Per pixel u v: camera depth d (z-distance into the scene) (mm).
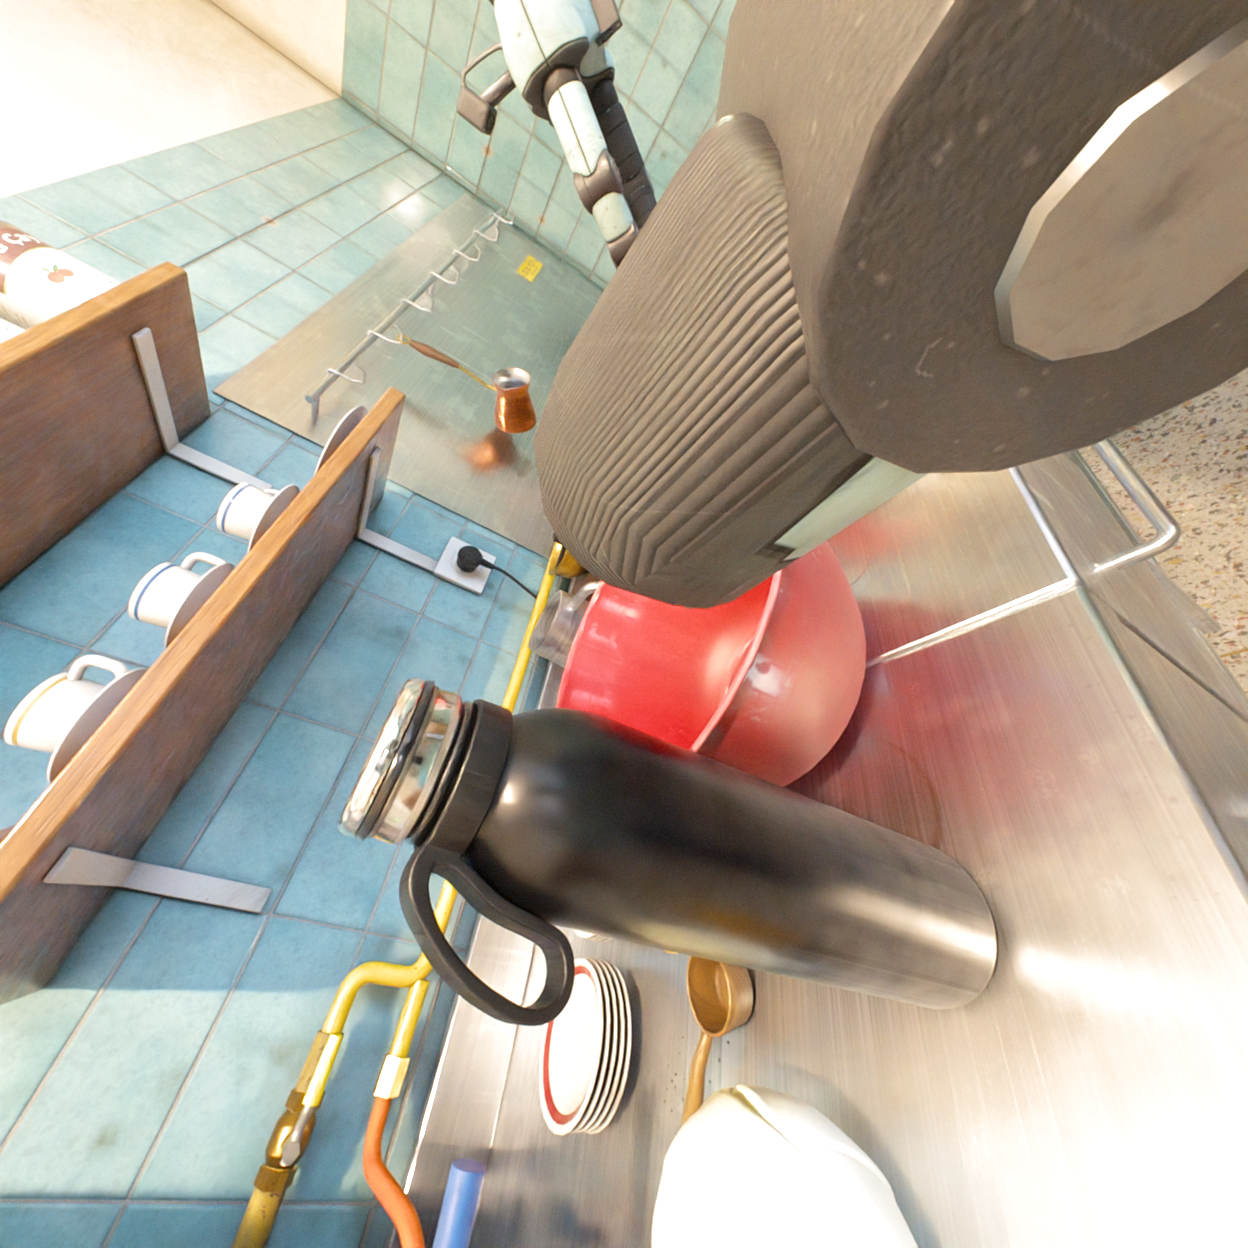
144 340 535
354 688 646
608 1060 378
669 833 155
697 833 160
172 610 429
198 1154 414
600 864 144
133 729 352
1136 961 182
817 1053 265
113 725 347
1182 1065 164
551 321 1326
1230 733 304
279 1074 457
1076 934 199
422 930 131
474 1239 457
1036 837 223
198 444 691
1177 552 917
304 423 789
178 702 398
